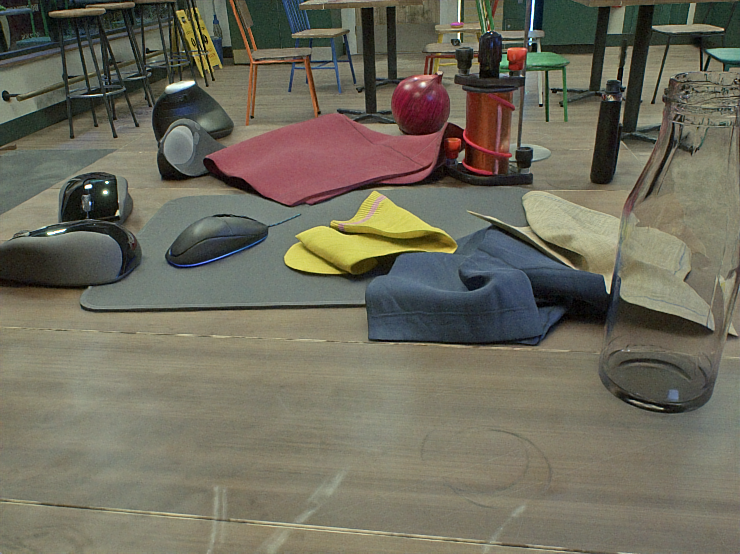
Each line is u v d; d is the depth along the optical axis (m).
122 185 0.590
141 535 0.268
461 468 0.294
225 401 0.348
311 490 0.286
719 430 0.309
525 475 0.288
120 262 0.485
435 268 0.447
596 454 0.298
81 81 4.860
